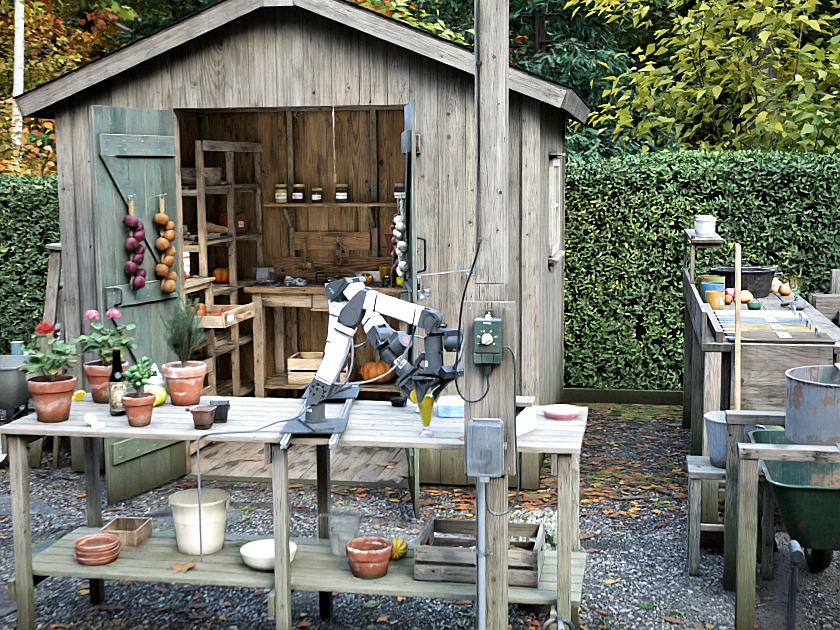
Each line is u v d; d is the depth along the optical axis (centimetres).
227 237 739.8
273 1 567.9
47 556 407.5
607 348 811.4
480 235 334.9
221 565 396.1
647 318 802.1
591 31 1594.5
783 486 379.7
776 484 381.4
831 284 750.7
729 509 448.0
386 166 783.9
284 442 349.7
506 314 335.0
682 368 804.2
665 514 548.6
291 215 790.6
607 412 773.4
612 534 521.2
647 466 635.3
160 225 581.6
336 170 790.5
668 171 795.6
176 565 394.9
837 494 377.9
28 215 892.2
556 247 689.7
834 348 498.9
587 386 825.3
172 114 595.1
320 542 419.1
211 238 718.3
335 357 364.1
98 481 440.6
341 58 580.3
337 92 582.9
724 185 787.1
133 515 557.7
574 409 393.0
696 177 785.6
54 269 629.1
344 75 581.1
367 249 785.8
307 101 586.3
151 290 582.7
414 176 517.2
